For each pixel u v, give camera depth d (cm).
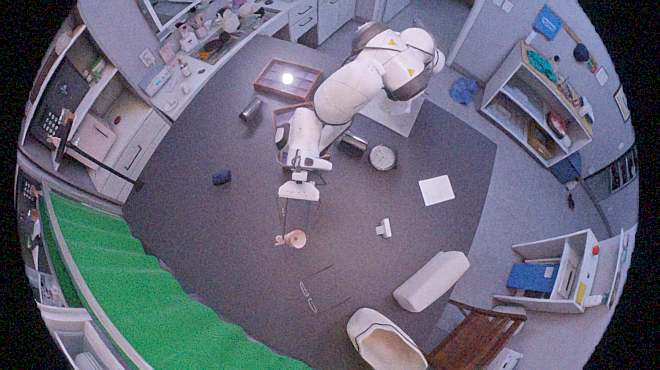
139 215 89.4
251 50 116.9
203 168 96.2
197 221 89.6
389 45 45.1
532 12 98.6
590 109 104.2
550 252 127.3
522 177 186.2
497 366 98.4
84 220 55.8
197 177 95.0
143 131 97.9
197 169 96.0
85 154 55.0
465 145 101.2
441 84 213.5
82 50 54.2
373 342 77.1
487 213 175.8
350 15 223.7
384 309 81.2
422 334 77.8
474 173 97.2
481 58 185.9
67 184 60.5
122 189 99.9
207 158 97.5
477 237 170.0
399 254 87.3
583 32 57.4
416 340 77.1
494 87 174.5
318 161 61.0
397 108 99.4
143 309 48.4
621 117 63.5
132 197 91.8
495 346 70.7
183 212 90.5
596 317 43.8
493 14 133.3
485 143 102.0
